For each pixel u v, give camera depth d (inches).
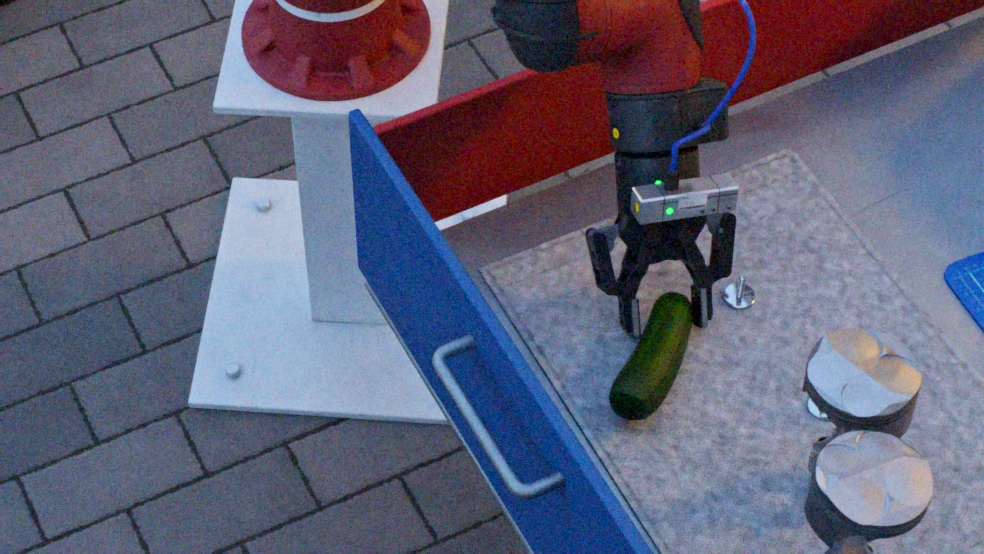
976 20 77.86
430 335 64.82
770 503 63.65
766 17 71.92
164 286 96.83
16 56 107.94
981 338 67.74
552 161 72.53
